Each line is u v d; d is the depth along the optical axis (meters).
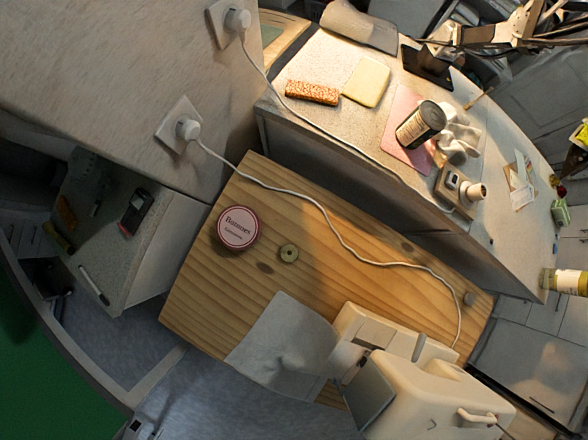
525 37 0.121
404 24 0.959
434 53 0.329
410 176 0.369
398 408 0.155
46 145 0.746
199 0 0.163
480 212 0.361
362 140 0.377
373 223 0.459
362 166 0.399
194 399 1.072
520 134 0.389
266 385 0.415
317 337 0.407
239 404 1.073
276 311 0.438
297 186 0.469
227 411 1.064
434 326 0.428
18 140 0.554
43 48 0.066
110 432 0.198
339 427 1.040
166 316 0.435
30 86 0.073
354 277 0.446
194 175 0.435
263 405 1.074
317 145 0.437
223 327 0.434
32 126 0.125
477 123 0.388
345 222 0.460
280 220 0.461
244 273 0.448
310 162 0.551
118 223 0.339
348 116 0.383
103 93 0.145
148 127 0.238
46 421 0.131
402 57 0.403
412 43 0.417
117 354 1.101
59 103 0.105
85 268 0.349
